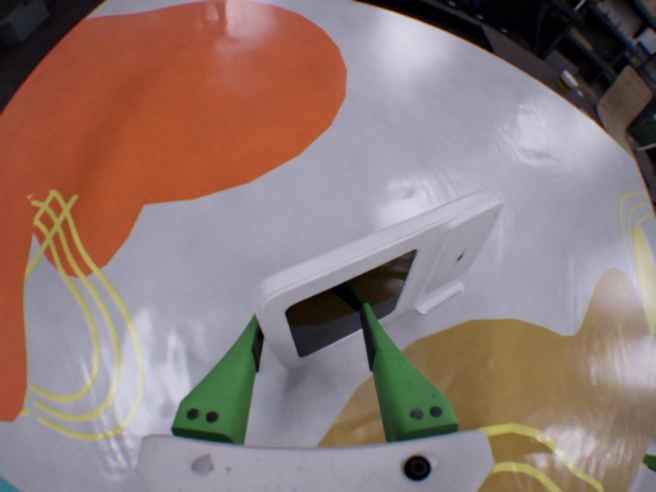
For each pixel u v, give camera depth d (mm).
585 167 357
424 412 86
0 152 175
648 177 1068
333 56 295
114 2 283
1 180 169
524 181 294
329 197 231
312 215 223
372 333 133
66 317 158
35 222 171
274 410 174
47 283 161
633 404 236
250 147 232
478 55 382
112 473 130
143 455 59
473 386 204
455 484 56
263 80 261
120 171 202
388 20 357
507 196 278
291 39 294
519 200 281
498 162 293
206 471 58
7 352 131
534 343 229
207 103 240
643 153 1196
